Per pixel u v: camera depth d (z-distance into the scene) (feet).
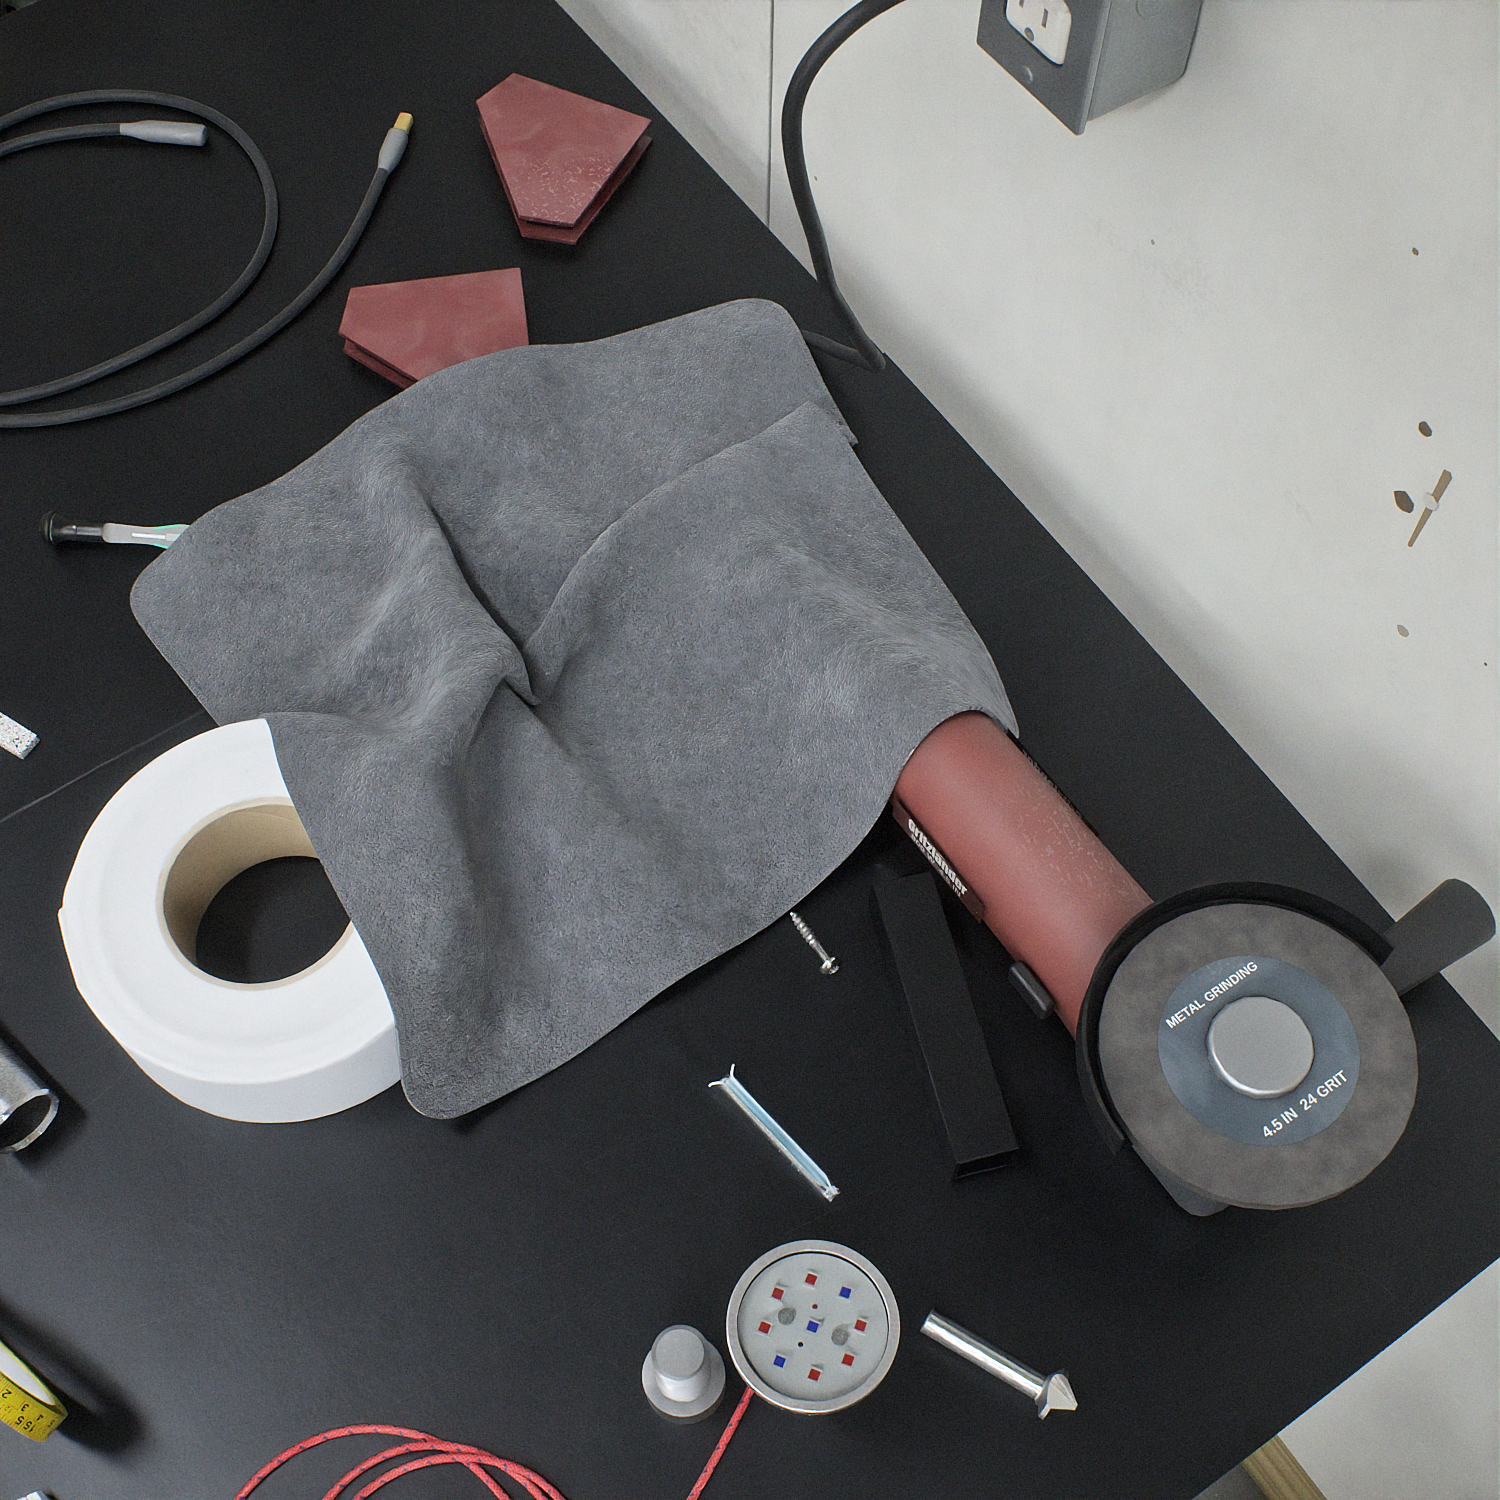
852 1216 2.323
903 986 2.385
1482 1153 2.363
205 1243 2.297
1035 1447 2.189
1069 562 2.796
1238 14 2.058
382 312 2.954
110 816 2.385
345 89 3.276
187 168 3.182
